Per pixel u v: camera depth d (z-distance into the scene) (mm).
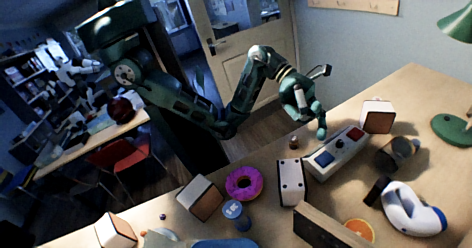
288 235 351
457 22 276
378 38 877
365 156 440
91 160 1051
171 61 615
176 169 1797
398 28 732
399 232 274
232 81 1607
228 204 343
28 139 1863
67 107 3162
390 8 703
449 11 474
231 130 574
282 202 386
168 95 478
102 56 365
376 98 543
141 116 1304
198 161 949
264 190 456
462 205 250
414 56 718
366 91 646
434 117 427
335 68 1361
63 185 1022
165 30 581
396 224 271
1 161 1503
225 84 1581
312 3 1197
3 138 1628
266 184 469
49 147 1353
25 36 2452
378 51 920
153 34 540
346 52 1172
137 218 467
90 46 369
